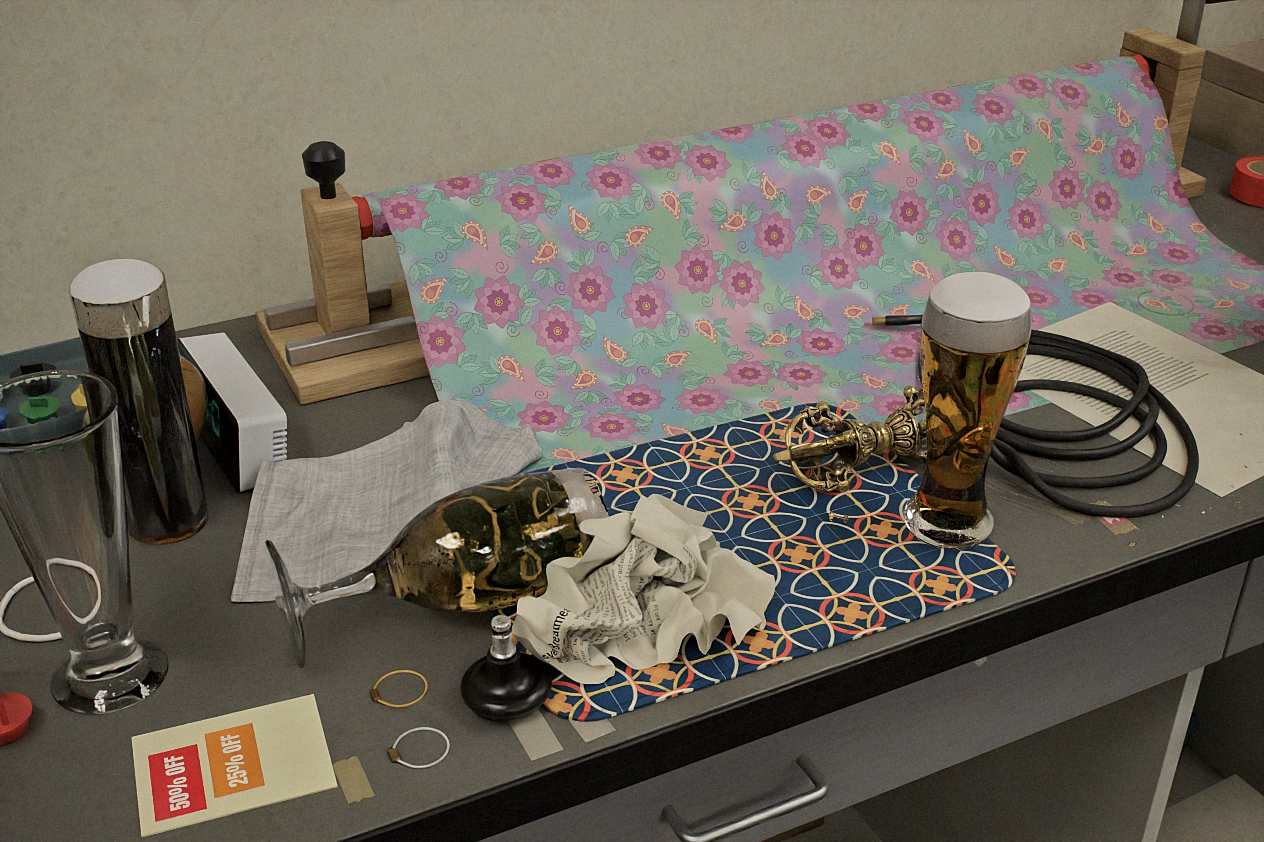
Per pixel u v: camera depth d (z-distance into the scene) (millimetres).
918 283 1235
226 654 854
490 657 798
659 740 801
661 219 1160
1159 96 1358
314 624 877
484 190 1125
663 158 1181
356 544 928
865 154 1235
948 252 1257
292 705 815
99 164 1104
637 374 1122
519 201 1124
